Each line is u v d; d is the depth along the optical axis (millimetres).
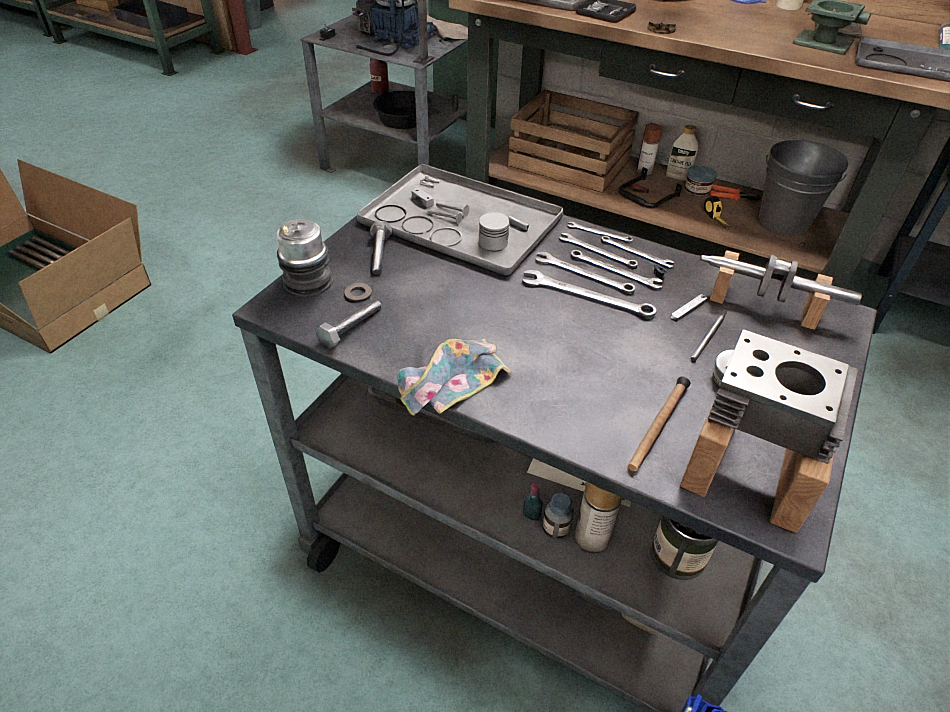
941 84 1864
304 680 1578
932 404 2234
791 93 2061
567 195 2717
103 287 2434
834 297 1173
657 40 2111
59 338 2346
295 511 1634
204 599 1715
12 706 1528
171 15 4033
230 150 3391
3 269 2646
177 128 3552
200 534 1847
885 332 2486
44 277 2181
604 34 2179
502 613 1531
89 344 2374
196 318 2481
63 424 2115
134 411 2157
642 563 1274
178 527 1861
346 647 1634
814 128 2599
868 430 2149
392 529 1681
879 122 1993
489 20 2394
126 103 3756
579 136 2615
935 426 2166
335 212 3002
